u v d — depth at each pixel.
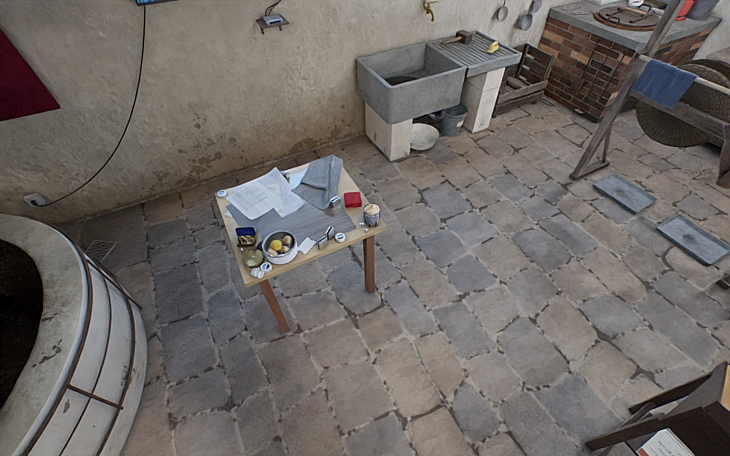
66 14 2.003
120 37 2.188
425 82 2.788
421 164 3.322
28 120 2.252
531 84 4.032
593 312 2.286
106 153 2.608
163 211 2.928
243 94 2.795
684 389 1.562
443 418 1.878
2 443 1.294
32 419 1.354
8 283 2.082
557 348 2.132
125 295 2.172
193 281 2.464
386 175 3.218
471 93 3.440
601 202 2.966
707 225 2.783
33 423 1.349
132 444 1.807
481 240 2.699
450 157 3.392
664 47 3.367
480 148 3.490
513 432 1.832
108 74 2.287
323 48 2.852
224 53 2.529
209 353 2.122
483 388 1.978
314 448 1.790
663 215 2.859
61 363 1.498
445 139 3.589
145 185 2.921
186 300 2.364
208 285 2.445
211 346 2.151
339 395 1.959
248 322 2.256
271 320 2.264
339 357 2.101
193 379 2.023
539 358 2.089
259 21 2.453
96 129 2.470
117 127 2.525
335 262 2.567
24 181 2.477
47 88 2.187
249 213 1.905
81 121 2.394
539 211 2.899
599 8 3.708
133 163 2.752
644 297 2.361
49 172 2.513
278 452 1.779
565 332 2.196
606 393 1.957
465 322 2.244
